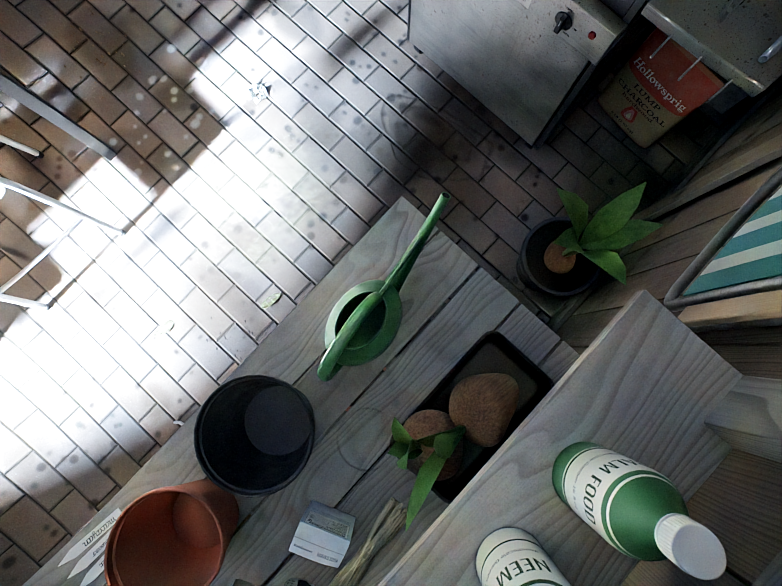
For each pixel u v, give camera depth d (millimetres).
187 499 907
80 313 1814
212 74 1925
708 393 524
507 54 1462
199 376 1788
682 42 1065
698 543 326
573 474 456
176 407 1775
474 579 502
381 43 1942
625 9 1098
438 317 954
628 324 533
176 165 1881
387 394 936
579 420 521
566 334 1544
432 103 1913
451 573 502
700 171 1713
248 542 904
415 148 1891
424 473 739
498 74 1576
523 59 1426
